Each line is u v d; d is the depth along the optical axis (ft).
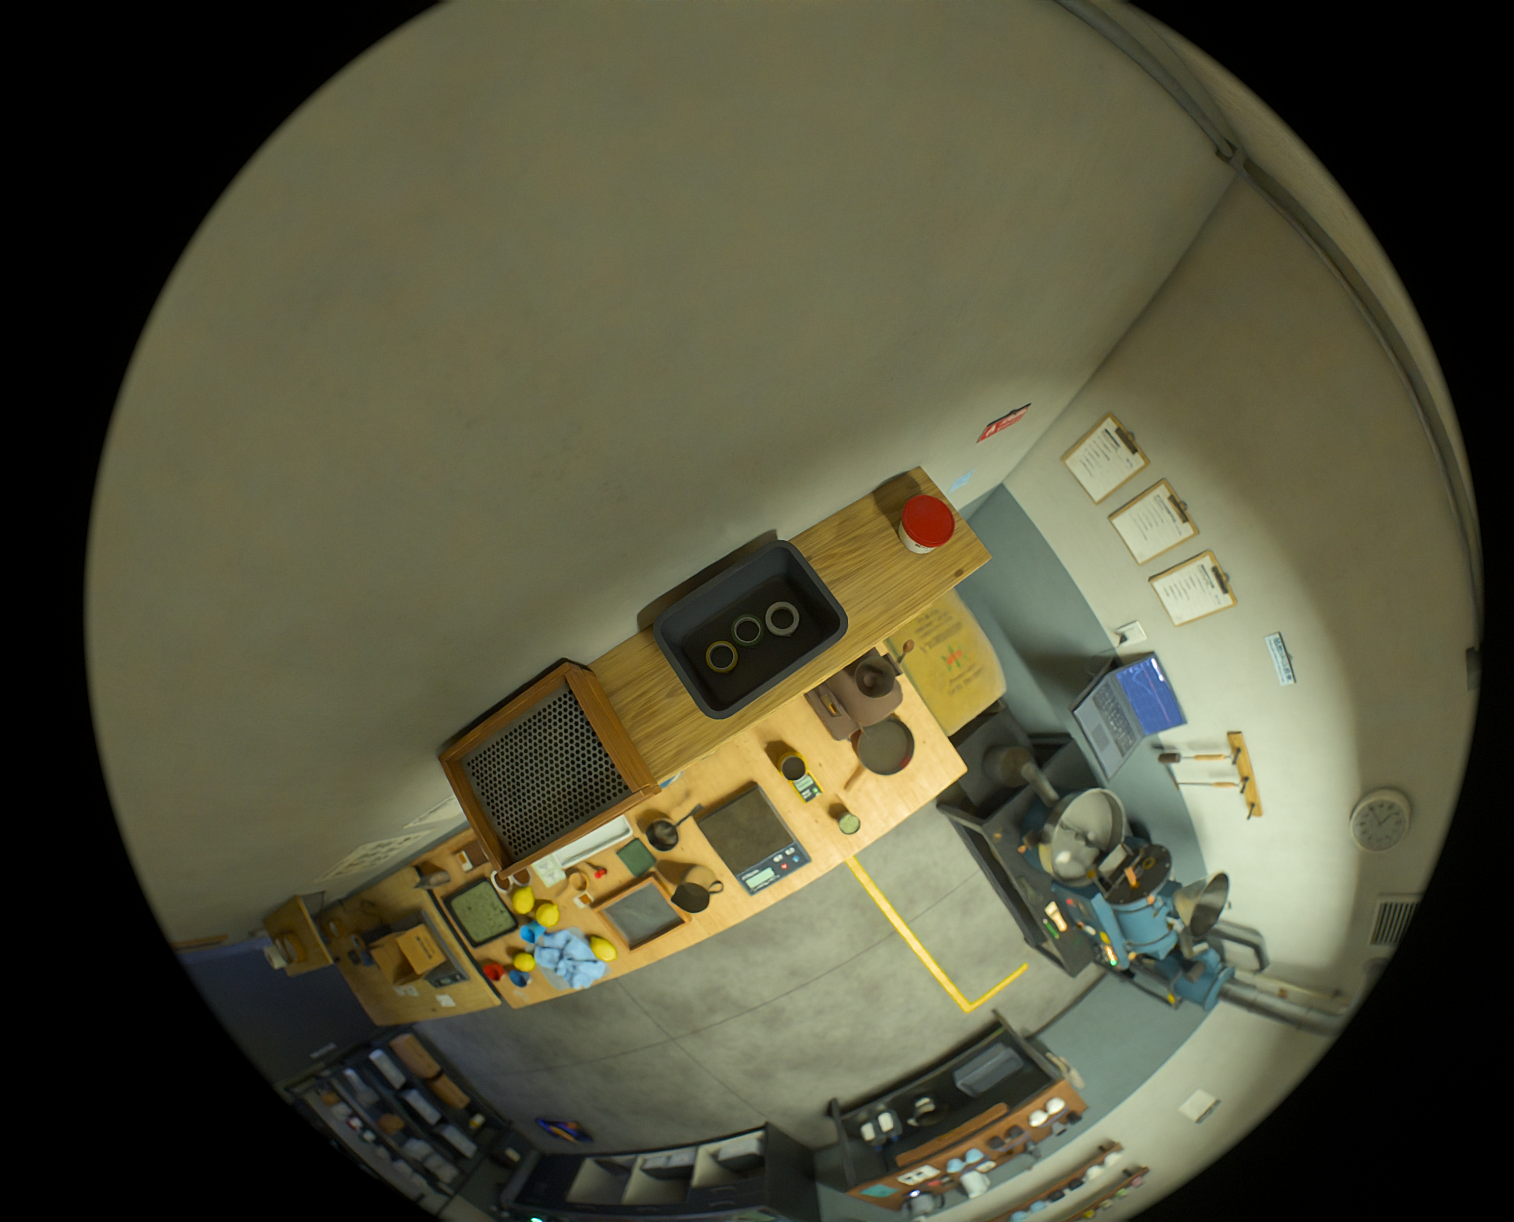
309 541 0.481
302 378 0.280
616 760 1.637
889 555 2.207
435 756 1.693
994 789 5.771
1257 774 2.405
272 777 0.739
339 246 0.184
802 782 4.188
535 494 0.885
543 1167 2.812
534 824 1.645
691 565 1.785
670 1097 4.922
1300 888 1.591
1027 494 4.275
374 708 1.032
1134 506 3.000
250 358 0.174
